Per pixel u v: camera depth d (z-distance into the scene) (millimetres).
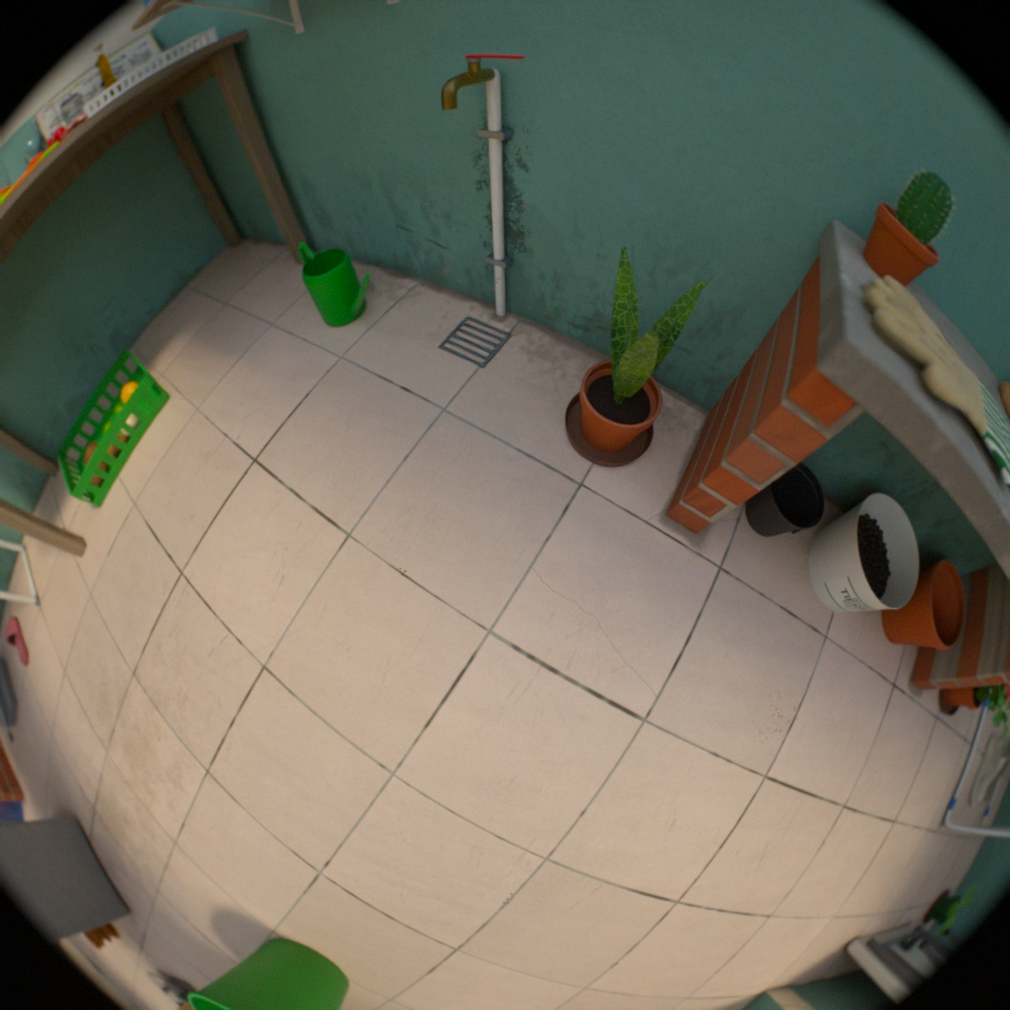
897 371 193
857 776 476
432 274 854
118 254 656
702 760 534
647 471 708
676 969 348
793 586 628
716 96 237
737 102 229
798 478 608
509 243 659
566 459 717
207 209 866
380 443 734
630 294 507
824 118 173
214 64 260
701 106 262
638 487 698
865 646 575
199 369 832
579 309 725
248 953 329
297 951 343
